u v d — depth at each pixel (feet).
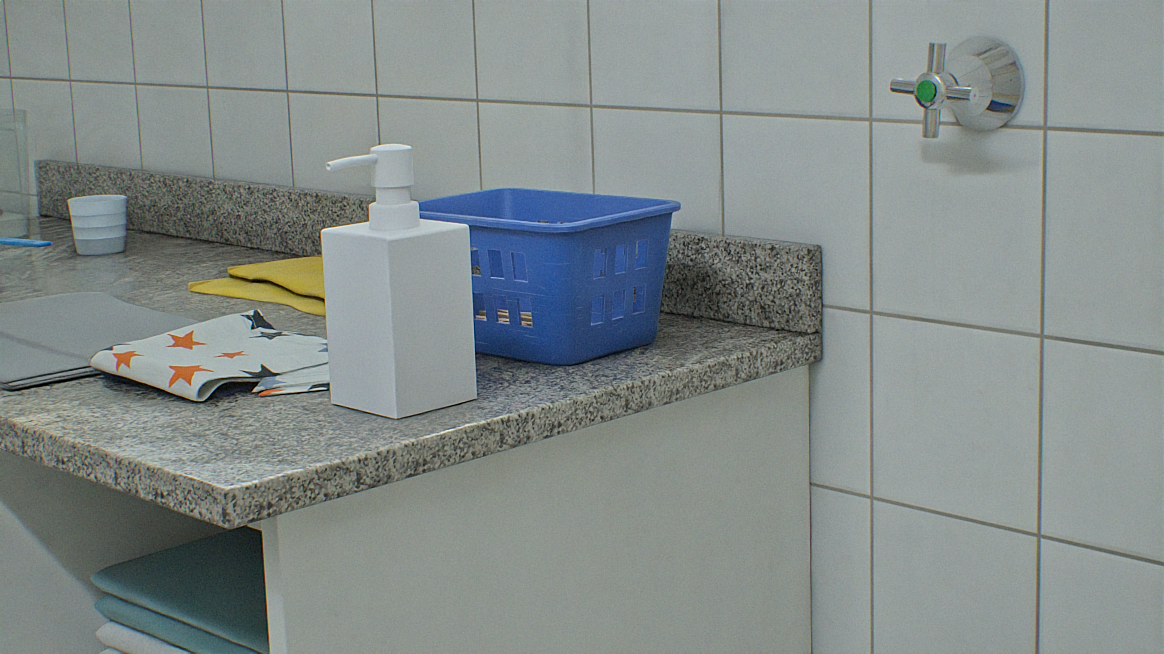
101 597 4.846
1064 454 4.293
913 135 4.457
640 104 5.093
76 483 4.755
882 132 4.521
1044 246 4.244
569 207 4.861
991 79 4.188
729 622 4.682
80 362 4.543
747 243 4.798
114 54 7.038
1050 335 4.269
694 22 4.904
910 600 4.686
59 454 3.932
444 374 4.051
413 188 5.865
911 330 4.552
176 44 6.718
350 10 5.954
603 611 4.340
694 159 4.981
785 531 4.806
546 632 4.211
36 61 7.479
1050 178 4.205
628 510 4.363
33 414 4.128
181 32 6.682
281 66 6.274
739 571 4.688
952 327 4.463
